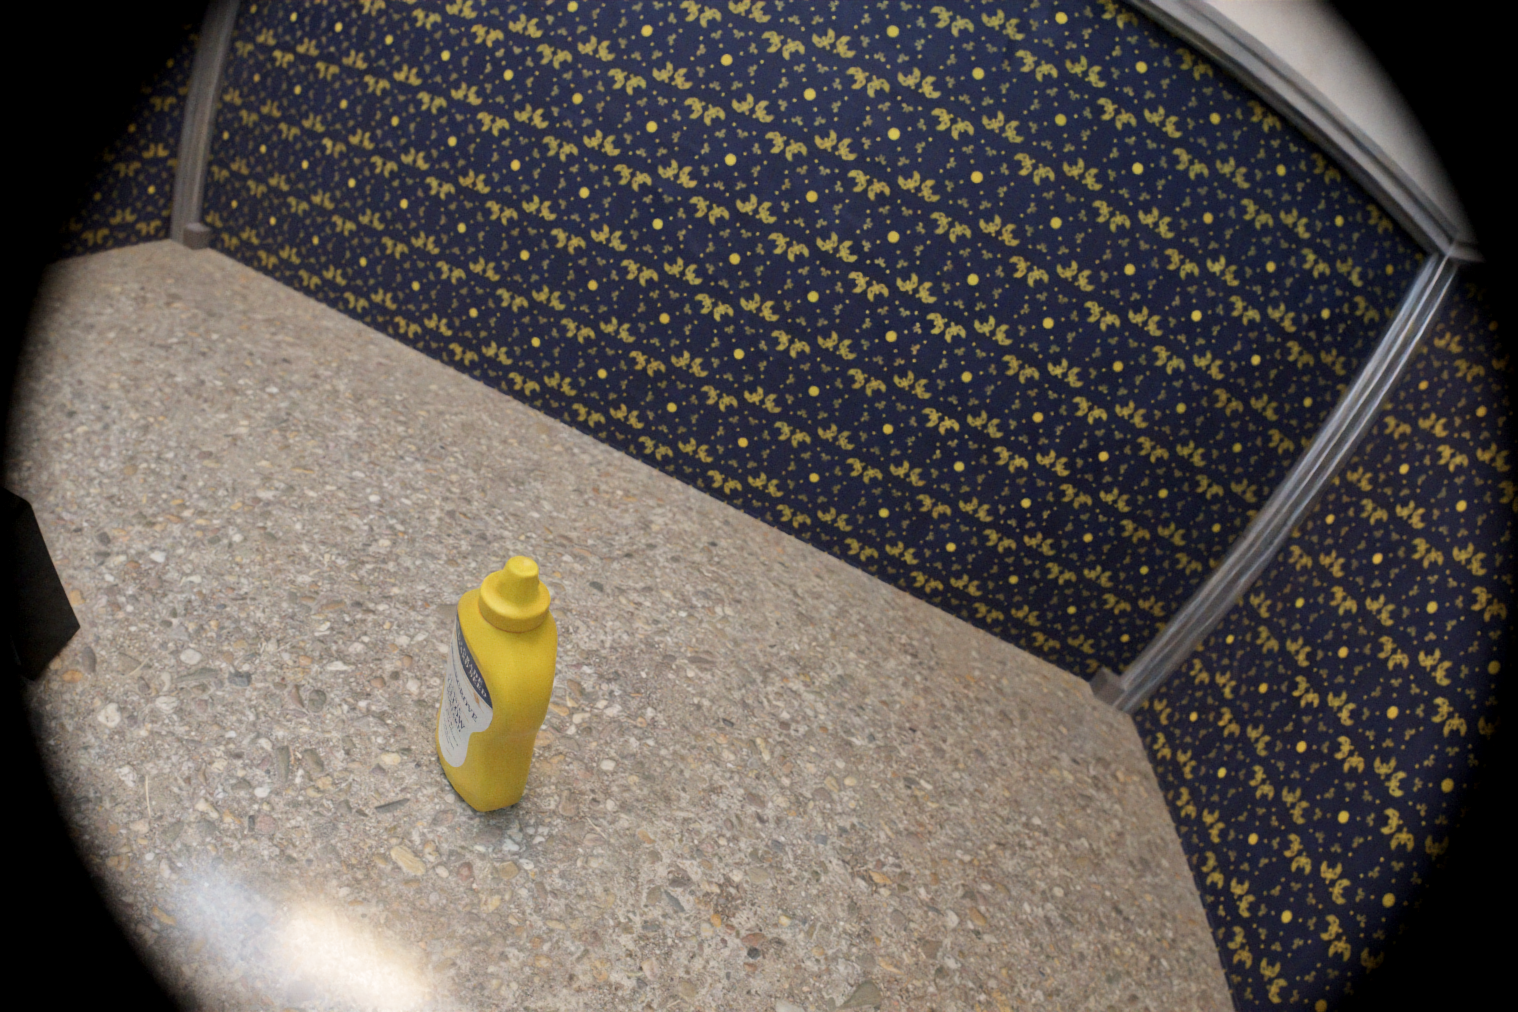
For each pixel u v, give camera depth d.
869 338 0.764
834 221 0.710
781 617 0.734
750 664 0.644
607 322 0.810
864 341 0.767
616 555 0.696
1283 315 0.646
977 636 0.895
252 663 0.388
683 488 0.882
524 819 0.404
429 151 0.738
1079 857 0.593
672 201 0.728
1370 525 0.595
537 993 0.311
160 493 0.451
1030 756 0.708
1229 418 0.717
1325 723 0.555
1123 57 0.564
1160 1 0.498
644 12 0.629
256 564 0.456
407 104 0.712
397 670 0.451
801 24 0.614
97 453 0.438
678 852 0.435
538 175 0.736
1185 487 0.768
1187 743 0.753
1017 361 0.743
